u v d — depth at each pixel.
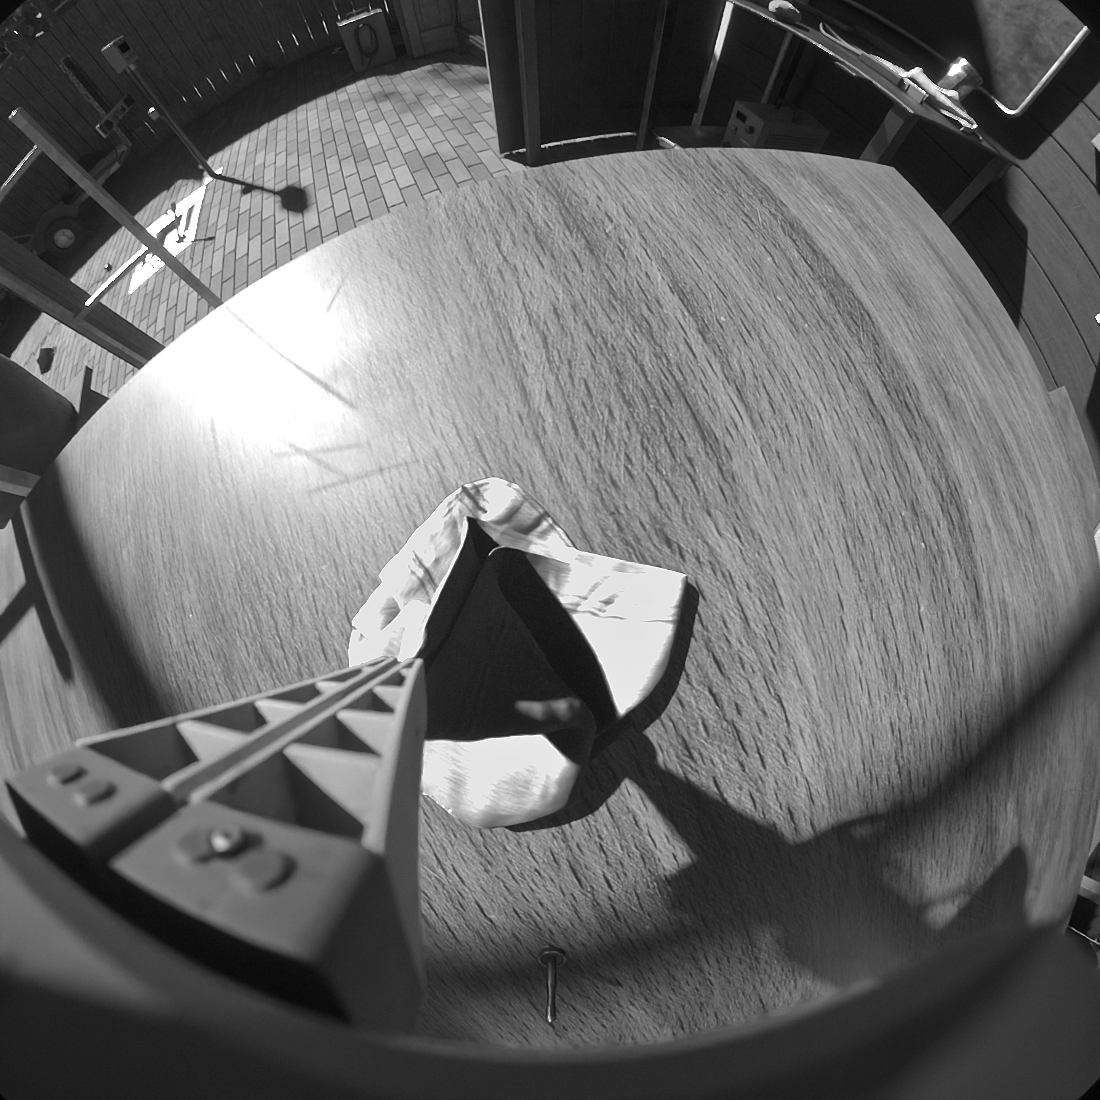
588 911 0.183
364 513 0.209
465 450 0.211
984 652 0.188
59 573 0.215
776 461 0.206
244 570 0.208
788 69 0.530
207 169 1.190
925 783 0.181
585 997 0.175
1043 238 0.289
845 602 0.197
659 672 0.182
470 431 0.212
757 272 0.219
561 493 0.207
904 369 0.210
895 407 0.207
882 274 0.219
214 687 0.202
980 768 0.178
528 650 0.154
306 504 0.211
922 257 0.222
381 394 0.216
